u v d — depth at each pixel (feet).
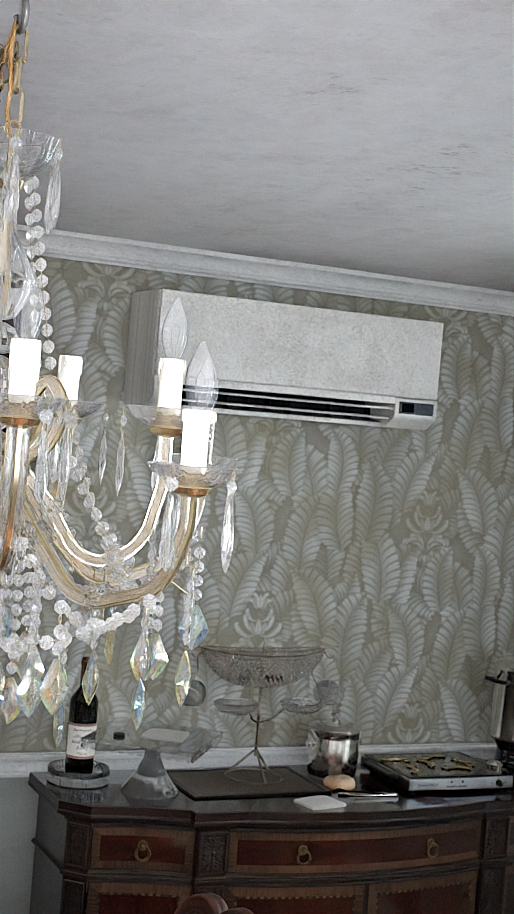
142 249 12.499
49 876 11.964
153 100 6.719
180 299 12.000
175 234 11.686
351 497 13.616
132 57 5.932
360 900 12.117
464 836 12.663
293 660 12.631
